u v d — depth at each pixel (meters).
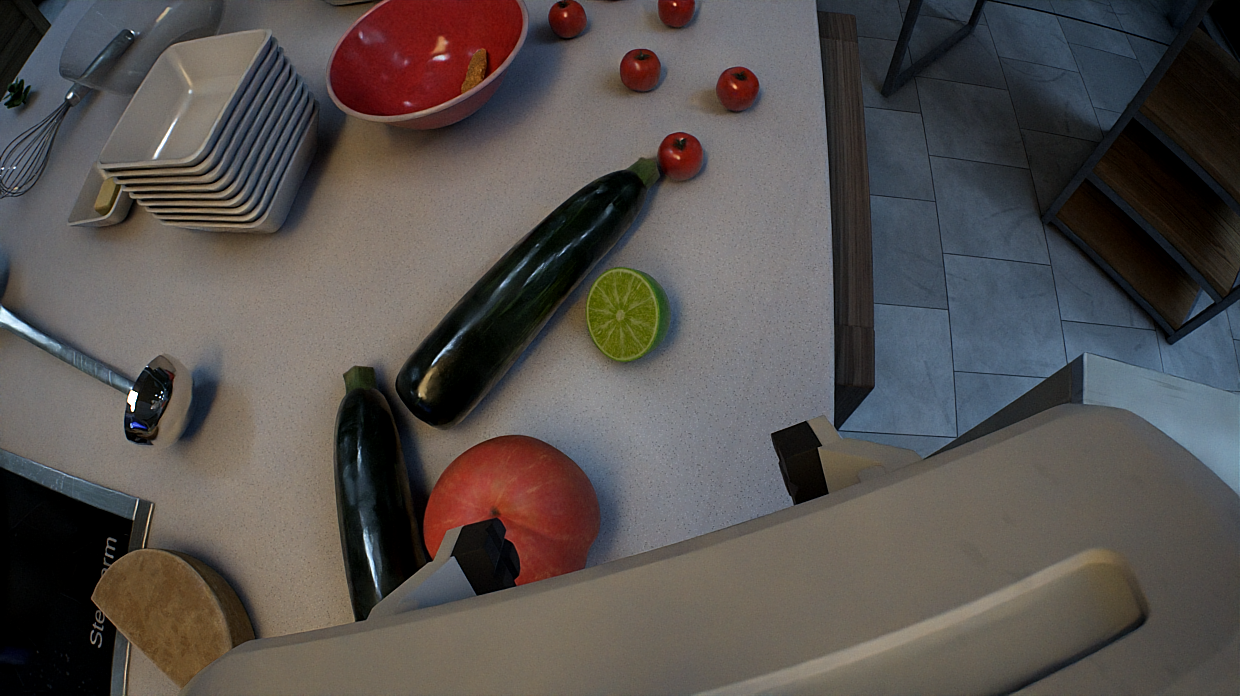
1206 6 0.730
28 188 0.468
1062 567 0.072
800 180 0.402
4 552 0.326
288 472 0.346
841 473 0.136
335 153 0.440
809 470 0.142
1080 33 1.696
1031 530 0.080
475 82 0.416
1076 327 1.309
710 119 0.425
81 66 0.558
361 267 0.398
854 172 0.570
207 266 0.410
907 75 1.591
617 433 0.345
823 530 0.098
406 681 0.092
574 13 0.445
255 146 0.350
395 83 0.432
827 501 0.106
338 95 0.379
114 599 0.288
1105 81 1.609
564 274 0.347
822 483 0.143
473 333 0.324
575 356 0.364
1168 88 0.995
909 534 0.090
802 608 0.084
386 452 0.316
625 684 0.081
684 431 0.343
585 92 0.443
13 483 0.348
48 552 0.326
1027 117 1.554
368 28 0.412
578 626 0.095
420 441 0.350
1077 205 1.363
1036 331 1.313
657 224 0.394
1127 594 0.064
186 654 0.277
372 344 0.375
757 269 0.378
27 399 0.380
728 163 0.410
